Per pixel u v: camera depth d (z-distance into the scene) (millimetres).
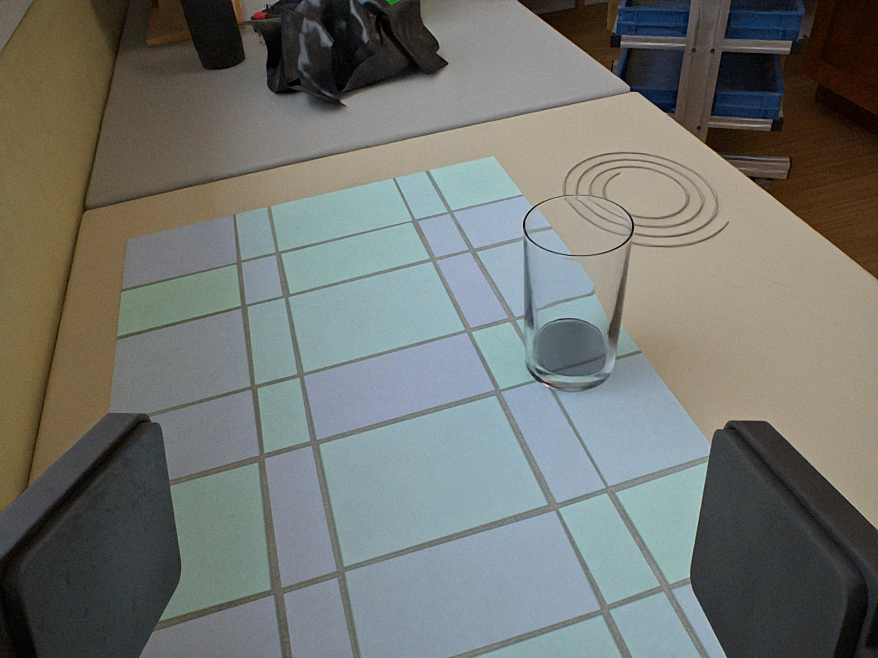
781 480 86
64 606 75
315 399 450
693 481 379
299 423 435
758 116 1607
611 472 388
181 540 379
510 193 615
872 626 67
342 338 491
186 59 957
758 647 87
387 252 565
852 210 1804
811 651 74
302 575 357
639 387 433
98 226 640
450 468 400
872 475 372
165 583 104
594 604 332
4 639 68
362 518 380
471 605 337
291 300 529
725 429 100
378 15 800
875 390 416
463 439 415
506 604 336
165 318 526
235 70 907
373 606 341
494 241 563
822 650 72
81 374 490
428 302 513
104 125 814
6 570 68
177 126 791
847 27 1972
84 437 92
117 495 88
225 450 424
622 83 771
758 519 88
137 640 94
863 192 1862
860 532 73
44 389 497
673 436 402
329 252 572
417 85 815
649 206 584
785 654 80
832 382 423
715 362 445
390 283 534
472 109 753
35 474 425
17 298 491
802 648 76
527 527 367
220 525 384
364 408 440
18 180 546
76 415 460
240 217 626
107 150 761
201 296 543
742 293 492
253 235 602
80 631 79
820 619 73
